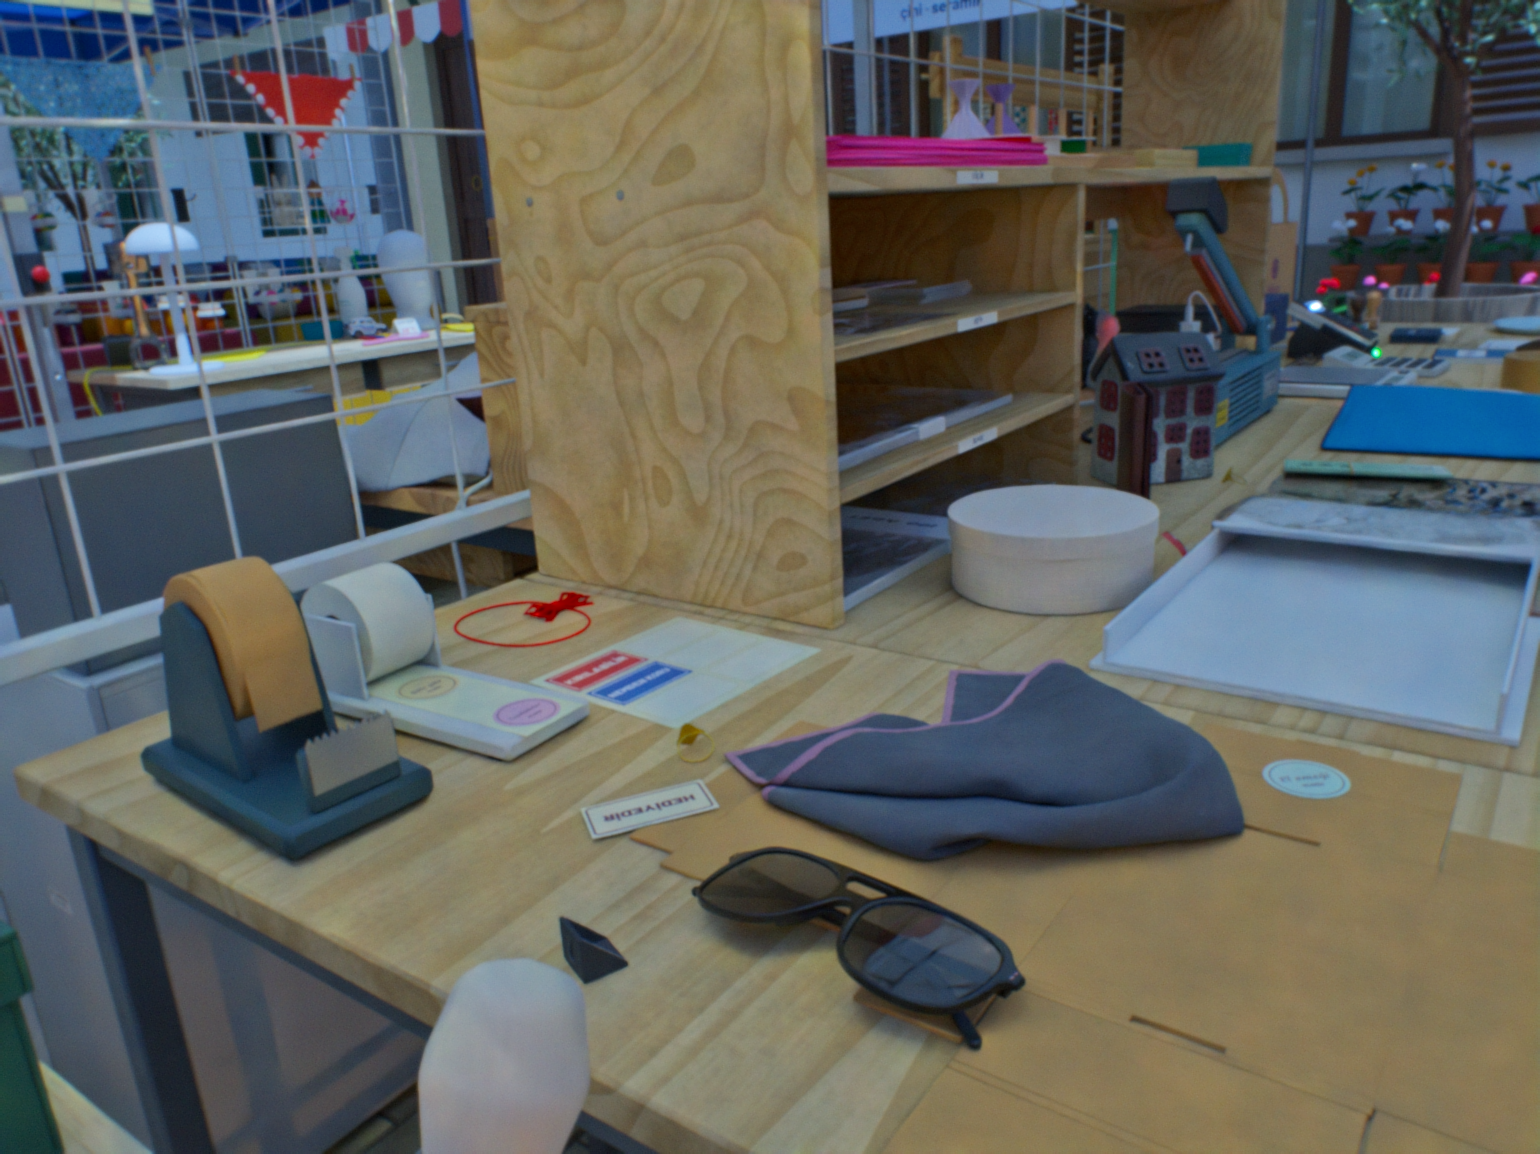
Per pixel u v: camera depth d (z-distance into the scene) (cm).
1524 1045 37.2
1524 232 470.5
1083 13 572.7
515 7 79.2
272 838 52.8
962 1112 35.8
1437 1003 39.3
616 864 51.3
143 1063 67.7
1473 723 58.1
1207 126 180.2
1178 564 78.8
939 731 59.1
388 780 56.0
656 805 55.7
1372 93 530.2
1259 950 42.6
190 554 114.3
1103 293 221.8
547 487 91.1
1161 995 40.5
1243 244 181.9
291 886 51.1
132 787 61.4
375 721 54.7
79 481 104.9
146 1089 68.8
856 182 73.1
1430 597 75.7
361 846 54.1
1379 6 370.9
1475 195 377.0
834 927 45.6
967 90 127.6
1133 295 194.1
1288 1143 34.0
